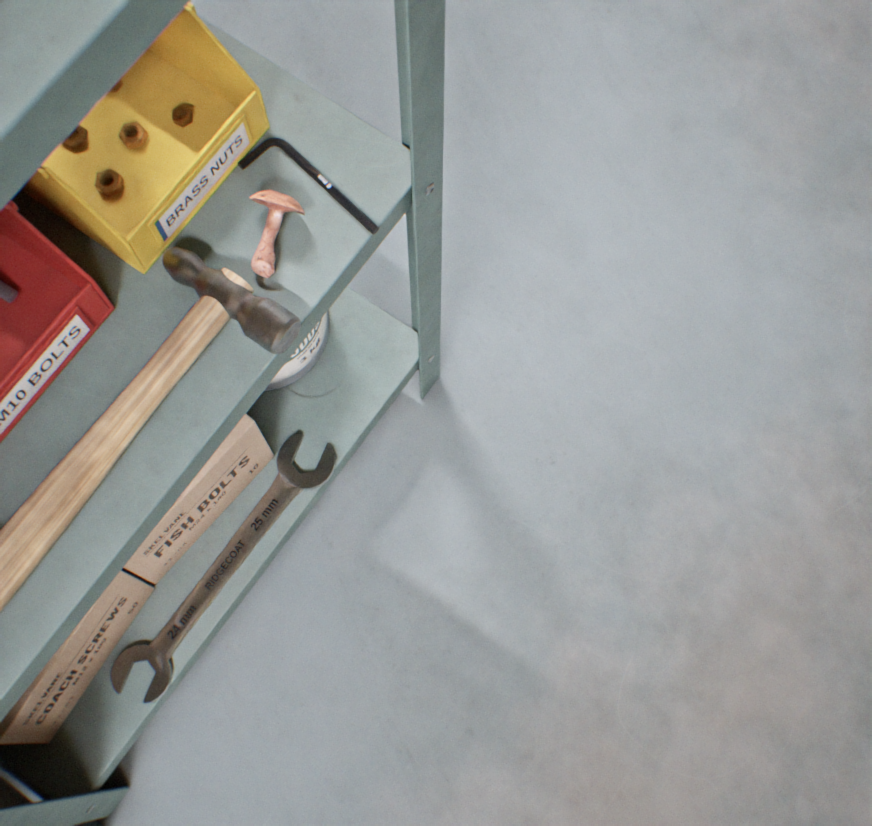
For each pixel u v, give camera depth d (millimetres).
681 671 1188
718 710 1177
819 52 1394
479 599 1207
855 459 1252
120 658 1063
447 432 1258
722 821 1147
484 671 1187
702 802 1152
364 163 794
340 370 1151
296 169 792
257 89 752
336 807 1149
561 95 1375
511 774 1159
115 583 974
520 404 1267
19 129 380
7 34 385
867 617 1205
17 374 702
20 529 696
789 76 1385
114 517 723
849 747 1168
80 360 752
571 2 1412
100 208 778
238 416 762
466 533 1227
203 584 1083
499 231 1325
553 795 1153
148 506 726
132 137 794
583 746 1167
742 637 1198
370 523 1229
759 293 1306
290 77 812
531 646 1194
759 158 1354
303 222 781
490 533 1227
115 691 1062
